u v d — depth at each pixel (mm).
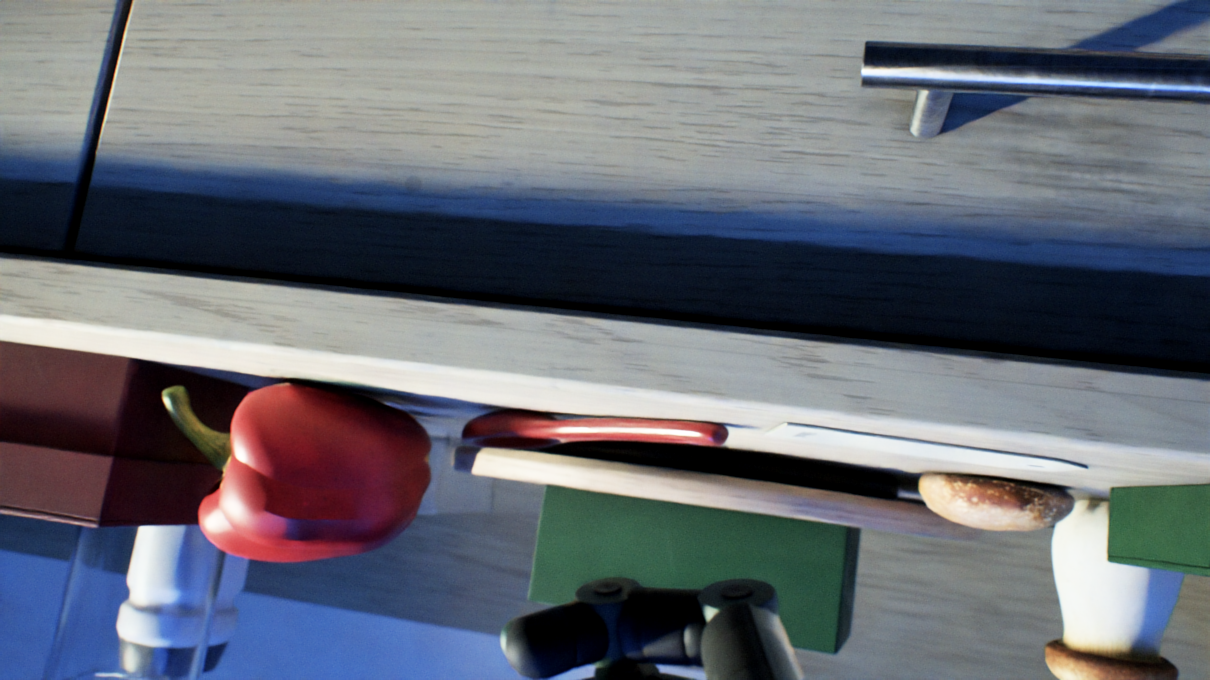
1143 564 334
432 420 581
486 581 905
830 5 304
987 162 286
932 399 264
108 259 340
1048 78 244
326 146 327
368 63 330
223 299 309
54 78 352
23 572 993
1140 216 275
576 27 318
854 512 437
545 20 321
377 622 917
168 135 339
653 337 282
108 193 339
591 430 360
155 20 349
